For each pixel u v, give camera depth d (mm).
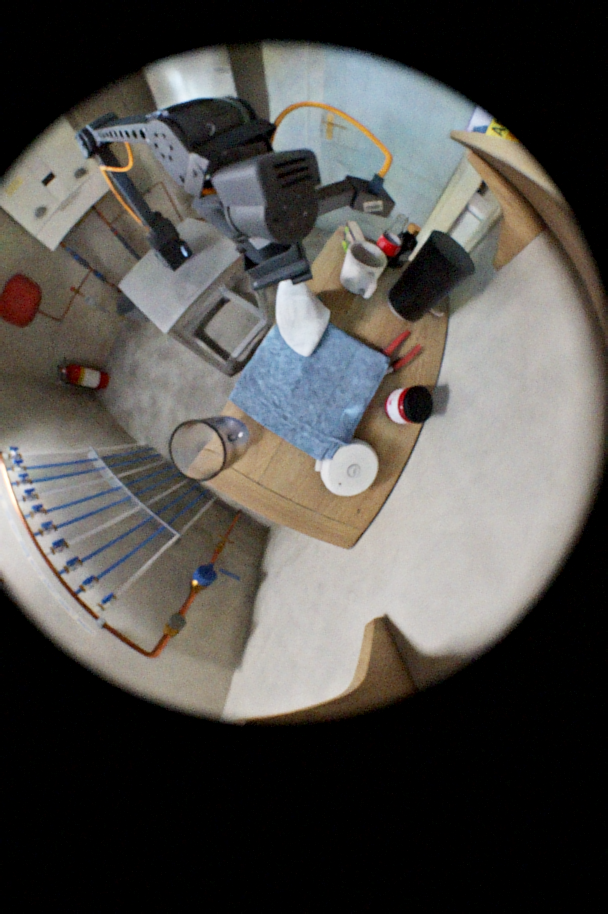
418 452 313
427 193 550
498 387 166
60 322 758
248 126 56
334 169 759
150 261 580
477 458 162
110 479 650
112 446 924
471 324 272
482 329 232
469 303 289
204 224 593
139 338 1327
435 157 290
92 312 1002
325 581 284
